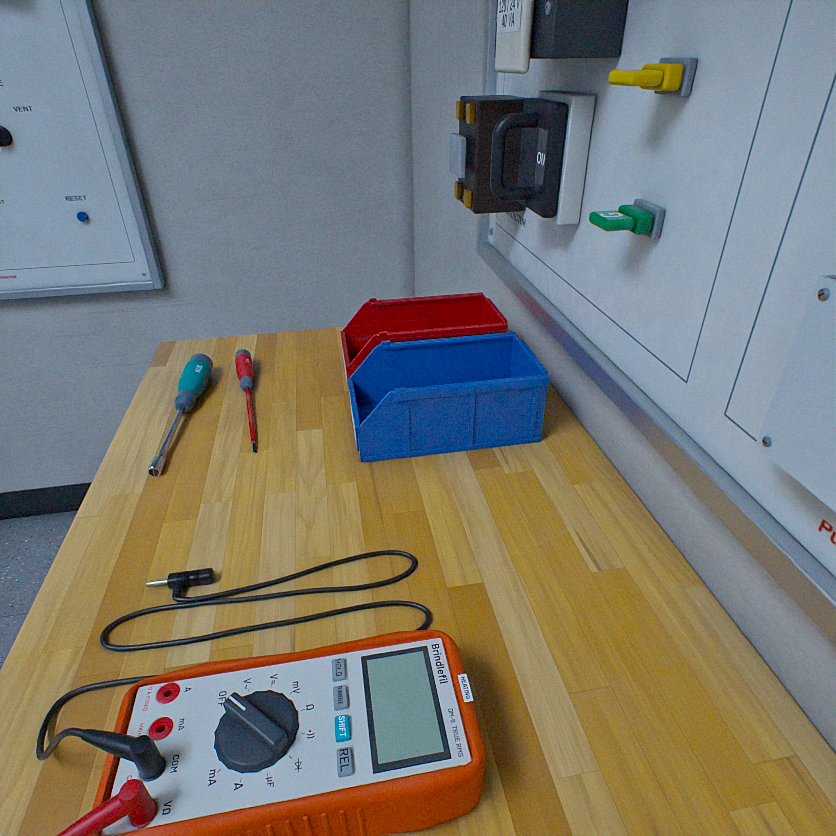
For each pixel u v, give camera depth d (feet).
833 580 0.905
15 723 1.128
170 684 1.044
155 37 4.096
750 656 1.230
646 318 1.364
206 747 0.947
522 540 1.533
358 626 1.309
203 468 1.822
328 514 1.631
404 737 0.954
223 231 4.873
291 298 5.288
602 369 1.532
